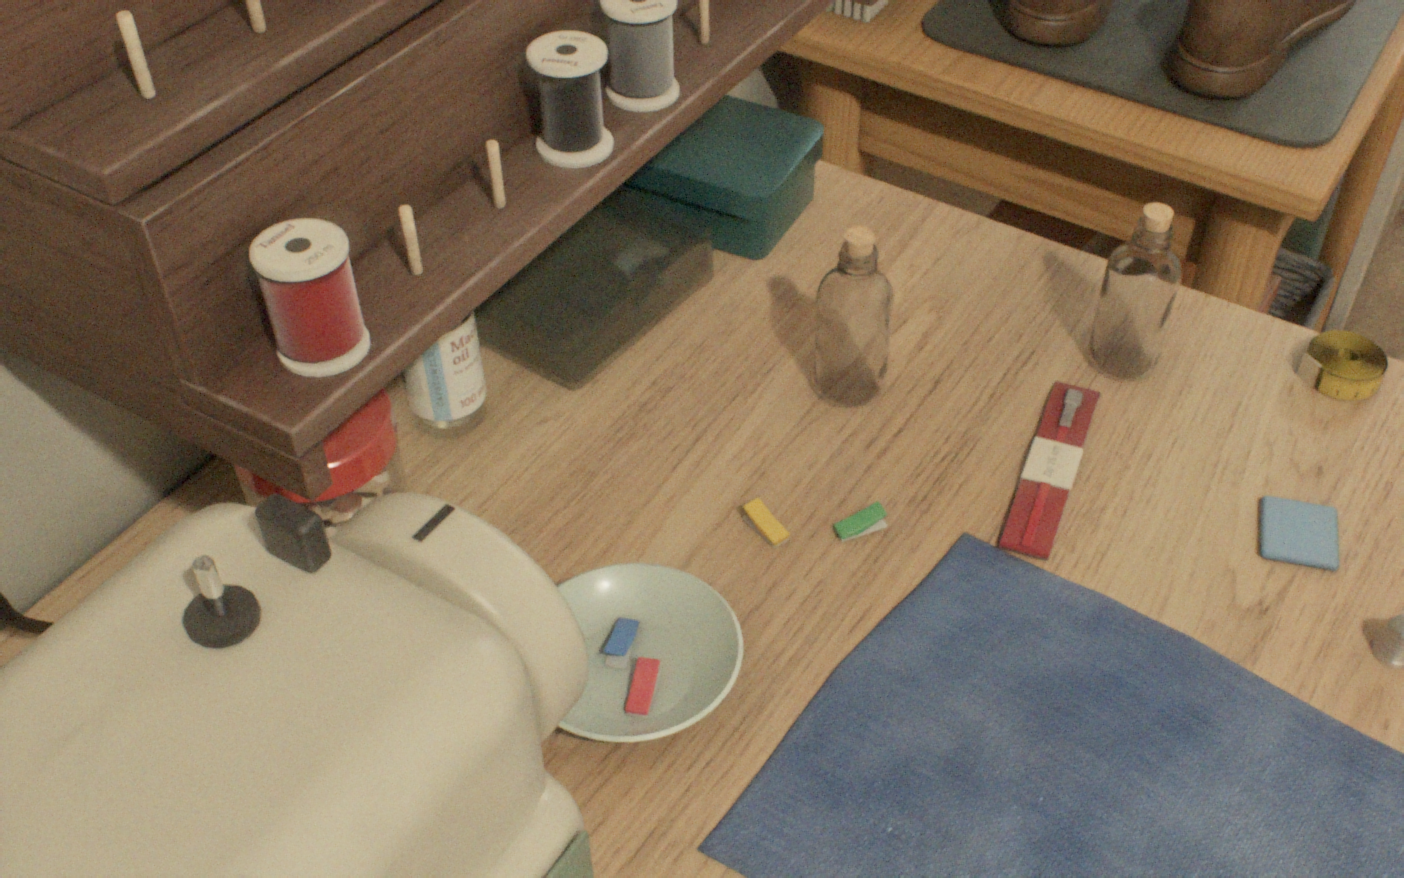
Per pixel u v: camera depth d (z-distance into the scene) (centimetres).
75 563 71.4
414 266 57.3
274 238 51.6
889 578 72.2
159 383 54.1
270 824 31.4
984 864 61.4
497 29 60.0
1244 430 80.4
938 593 71.5
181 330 51.1
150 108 49.8
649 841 61.8
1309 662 69.5
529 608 39.4
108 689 33.6
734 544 73.5
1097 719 66.7
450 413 76.6
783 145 89.1
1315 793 64.4
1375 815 63.7
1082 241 144.1
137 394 55.6
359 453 65.0
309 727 33.1
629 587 69.2
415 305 56.4
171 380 53.5
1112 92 101.6
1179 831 62.8
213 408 53.2
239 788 32.0
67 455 68.4
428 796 33.5
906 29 107.2
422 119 58.0
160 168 49.1
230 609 34.7
